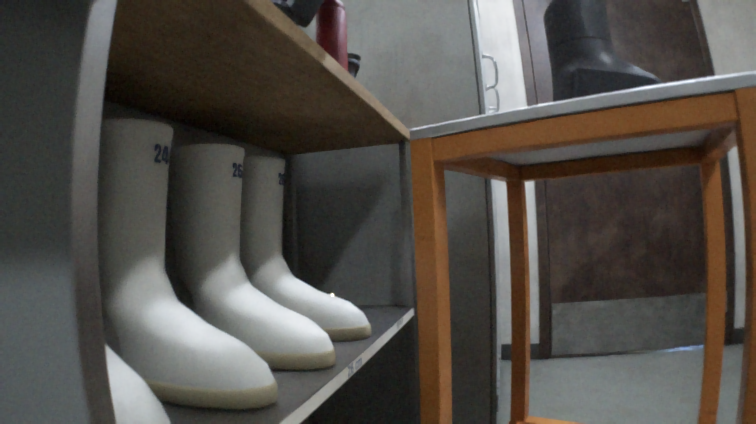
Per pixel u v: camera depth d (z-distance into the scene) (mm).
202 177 553
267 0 354
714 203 607
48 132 50
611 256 1704
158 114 605
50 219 51
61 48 52
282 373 483
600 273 1714
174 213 570
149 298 400
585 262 1738
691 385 1196
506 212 1859
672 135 545
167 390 367
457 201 959
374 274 1009
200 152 553
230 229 573
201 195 553
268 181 687
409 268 913
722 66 1564
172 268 637
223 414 356
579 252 1749
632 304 1658
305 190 1076
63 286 52
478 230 941
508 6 1897
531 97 1841
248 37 385
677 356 1503
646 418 1047
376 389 991
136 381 277
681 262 1600
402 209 925
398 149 1008
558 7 582
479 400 914
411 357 900
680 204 1615
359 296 1017
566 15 572
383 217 1010
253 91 547
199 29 355
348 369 517
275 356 495
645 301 1640
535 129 458
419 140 555
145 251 410
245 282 573
